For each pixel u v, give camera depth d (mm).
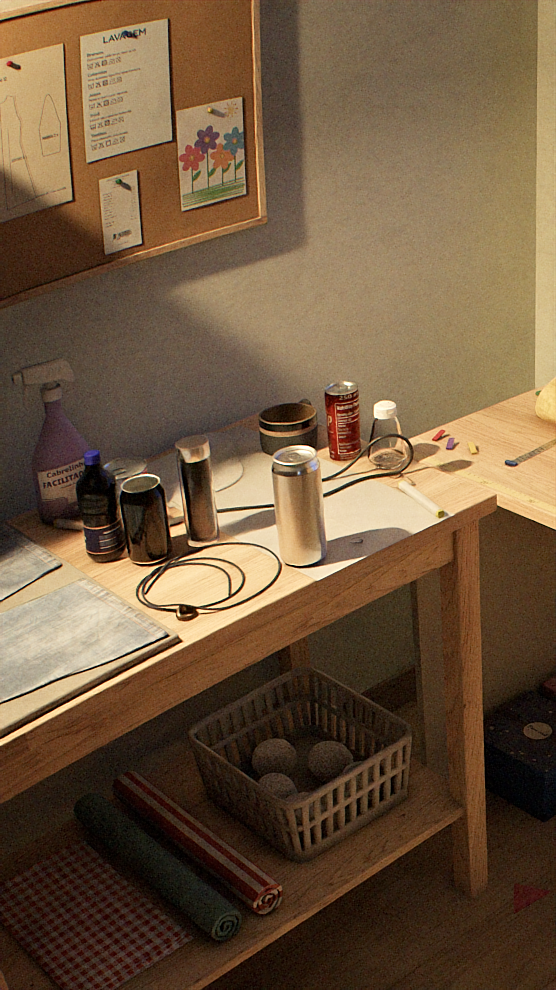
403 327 2391
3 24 1457
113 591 1703
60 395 1778
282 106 1933
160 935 1980
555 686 2712
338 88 1998
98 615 1620
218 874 2041
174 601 1679
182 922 2015
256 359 2162
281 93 1917
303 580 1719
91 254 1793
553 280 2572
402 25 2023
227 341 2095
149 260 1895
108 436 1996
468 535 1950
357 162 2114
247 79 1839
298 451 1690
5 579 1703
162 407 2055
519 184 2438
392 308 2347
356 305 2277
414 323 2408
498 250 2484
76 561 1773
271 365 2194
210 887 2013
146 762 2368
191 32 1711
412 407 2508
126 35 1622
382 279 2294
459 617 2020
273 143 1960
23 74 1532
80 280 1797
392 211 2232
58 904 2027
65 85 1598
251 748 2318
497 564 2473
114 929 1987
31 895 2041
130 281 1887
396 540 1806
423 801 2266
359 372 2360
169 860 2045
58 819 2251
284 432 2004
